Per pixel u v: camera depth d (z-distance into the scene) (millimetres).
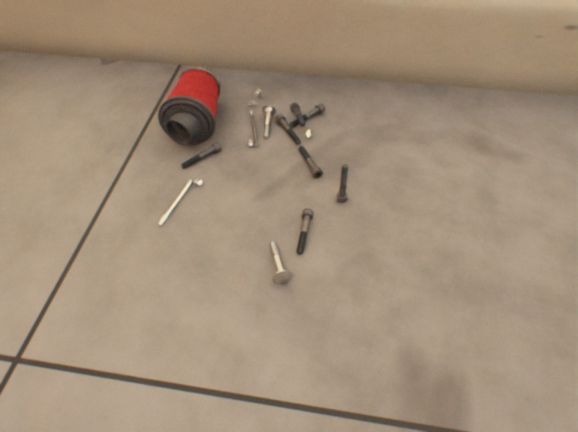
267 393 507
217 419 491
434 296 577
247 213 667
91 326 562
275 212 668
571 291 577
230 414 494
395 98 827
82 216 671
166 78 880
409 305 570
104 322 565
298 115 771
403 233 639
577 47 753
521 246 621
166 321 564
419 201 675
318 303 575
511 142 749
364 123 786
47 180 718
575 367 518
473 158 728
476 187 689
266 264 612
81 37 897
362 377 516
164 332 555
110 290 592
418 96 829
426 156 733
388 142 755
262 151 748
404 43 797
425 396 501
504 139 754
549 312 560
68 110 825
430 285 587
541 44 759
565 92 818
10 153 758
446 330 549
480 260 609
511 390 504
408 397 501
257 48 852
